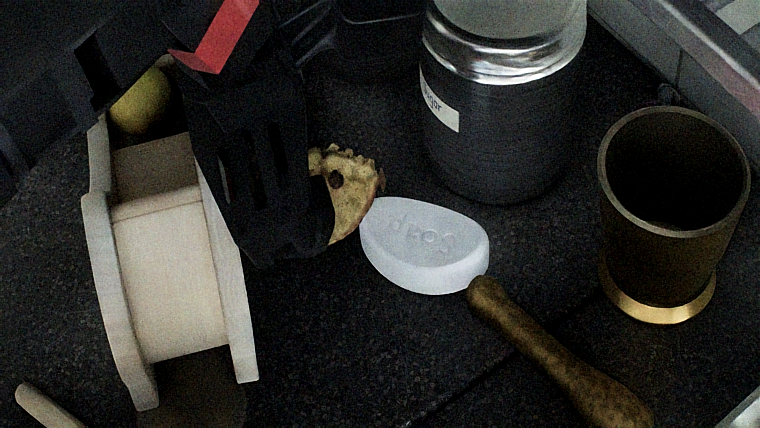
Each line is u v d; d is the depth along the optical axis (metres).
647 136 0.791
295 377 0.786
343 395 0.776
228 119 0.627
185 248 0.668
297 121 0.623
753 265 0.820
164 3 0.538
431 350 0.793
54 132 0.534
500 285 0.793
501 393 0.771
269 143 0.624
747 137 0.870
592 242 0.840
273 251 0.664
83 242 0.864
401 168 0.890
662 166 0.806
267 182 0.614
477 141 0.825
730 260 0.823
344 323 0.810
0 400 0.786
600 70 0.941
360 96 0.937
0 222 0.879
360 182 0.715
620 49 0.954
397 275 0.814
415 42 0.611
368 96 0.936
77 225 0.874
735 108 0.869
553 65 0.789
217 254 0.661
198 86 0.609
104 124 0.785
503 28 0.778
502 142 0.821
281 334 0.807
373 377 0.783
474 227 0.812
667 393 0.763
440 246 0.810
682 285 0.762
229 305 0.673
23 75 0.508
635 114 0.779
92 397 0.784
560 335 0.795
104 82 0.549
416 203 0.834
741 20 0.824
